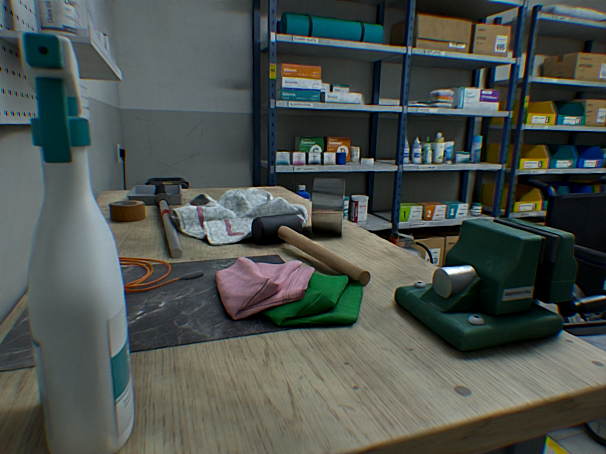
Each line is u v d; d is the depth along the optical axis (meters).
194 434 0.311
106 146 1.661
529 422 0.360
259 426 0.321
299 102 2.325
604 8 3.433
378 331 0.475
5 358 0.400
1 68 0.491
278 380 0.379
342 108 2.419
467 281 0.476
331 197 0.844
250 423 0.324
